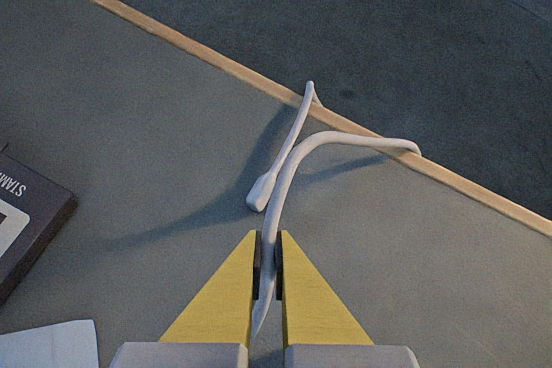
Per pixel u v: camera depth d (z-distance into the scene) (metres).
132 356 0.105
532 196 1.222
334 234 0.317
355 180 0.331
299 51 1.330
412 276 0.310
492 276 0.313
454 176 0.336
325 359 0.105
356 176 0.332
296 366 0.103
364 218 0.322
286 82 1.295
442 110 1.292
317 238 0.315
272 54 1.322
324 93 1.290
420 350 0.296
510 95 1.319
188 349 0.107
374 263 0.312
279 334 0.294
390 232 0.320
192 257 0.307
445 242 0.319
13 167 0.302
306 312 0.133
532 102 1.315
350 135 0.261
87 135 0.331
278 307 0.299
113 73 0.348
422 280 0.310
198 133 0.336
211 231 0.313
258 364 0.288
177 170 0.326
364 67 1.324
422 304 0.305
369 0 1.400
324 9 1.381
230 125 0.339
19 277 0.291
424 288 0.308
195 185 0.323
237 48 1.322
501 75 1.339
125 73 0.348
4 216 0.292
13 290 0.294
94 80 0.345
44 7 0.363
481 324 0.303
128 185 0.320
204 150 0.332
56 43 0.353
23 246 0.286
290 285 0.150
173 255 0.306
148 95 0.344
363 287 0.306
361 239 0.317
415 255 0.315
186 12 1.351
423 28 1.378
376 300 0.304
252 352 0.290
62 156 0.325
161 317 0.293
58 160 0.324
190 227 0.313
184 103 0.343
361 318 0.300
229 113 0.343
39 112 0.334
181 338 0.119
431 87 1.314
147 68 0.351
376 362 0.105
